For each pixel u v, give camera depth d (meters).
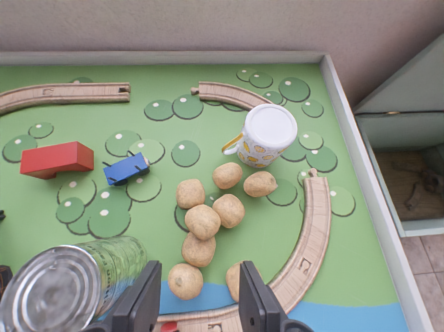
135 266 0.211
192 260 0.219
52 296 0.142
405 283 0.240
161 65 0.373
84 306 0.140
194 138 0.319
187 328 0.217
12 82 0.340
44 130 0.310
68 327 0.136
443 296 0.763
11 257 0.243
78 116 0.322
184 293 0.198
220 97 0.338
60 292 0.143
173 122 0.328
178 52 0.359
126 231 0.261
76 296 0.142
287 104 0.354
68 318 0.137
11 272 0.235
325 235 0.265
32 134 0.306
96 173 0.289
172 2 0.304
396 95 0.500
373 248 0.270
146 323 0.071
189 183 0.255
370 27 0.369
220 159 0.307
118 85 0.340
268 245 0.264
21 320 0.136
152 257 0.252
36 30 0.332
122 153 0.302
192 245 0.225
